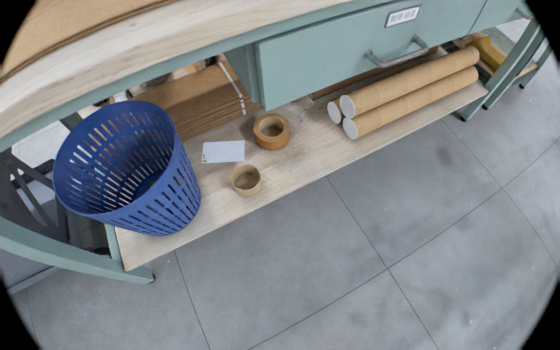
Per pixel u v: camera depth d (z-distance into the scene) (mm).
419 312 750
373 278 803
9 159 607
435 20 392
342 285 796
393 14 339
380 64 371
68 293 784
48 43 194
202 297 787
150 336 732
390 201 921
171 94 788
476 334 708
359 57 384
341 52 357
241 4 215
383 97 738
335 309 765
